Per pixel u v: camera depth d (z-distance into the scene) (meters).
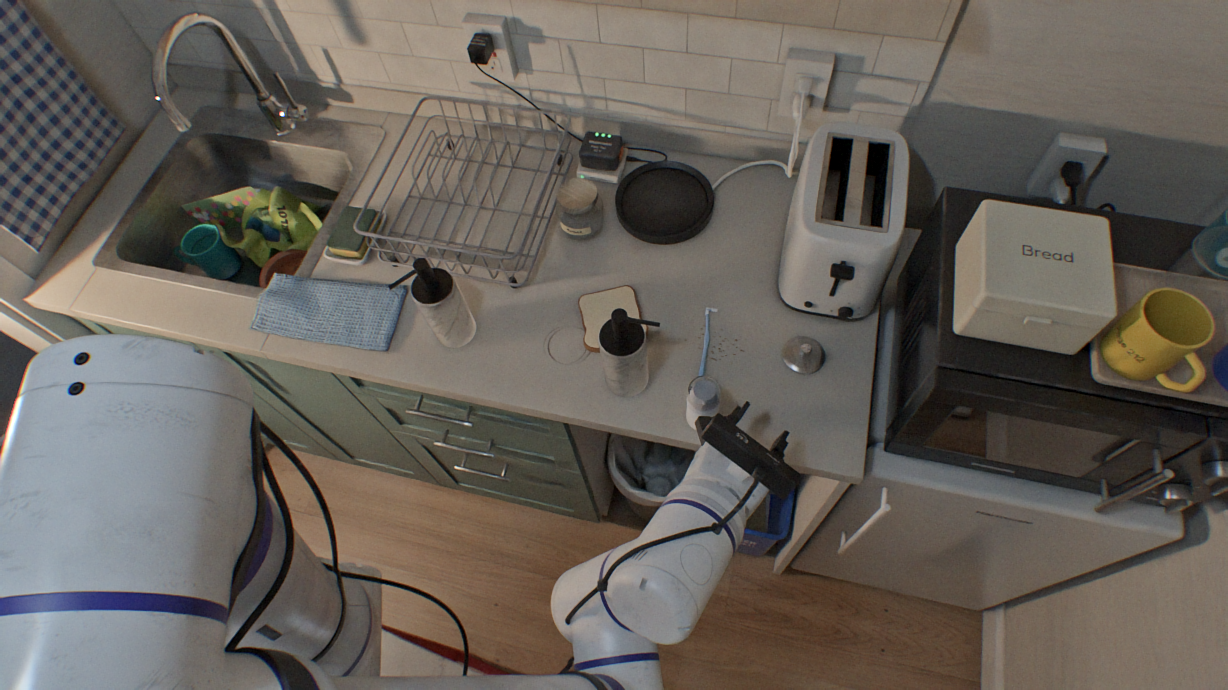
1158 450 0.872
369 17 1.250
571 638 0.835
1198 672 0.982
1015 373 0.873
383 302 1.222
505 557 1.899
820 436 1.061
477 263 1.257
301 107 1.387
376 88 1.406
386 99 1.422
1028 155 1.164
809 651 1.738
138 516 0.336
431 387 1.146
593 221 1.258
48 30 1.258
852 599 1.788
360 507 1.993
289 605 0.556
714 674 1.728
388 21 1.248
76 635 0.302
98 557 0.319
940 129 1.165
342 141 1.422
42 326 1.346
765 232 1.246
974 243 0.880
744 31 1.089
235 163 1.535
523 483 1.673
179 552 0.345
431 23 1.228
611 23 1.138
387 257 1.230
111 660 0.305
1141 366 0.820
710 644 1.762
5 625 0.298
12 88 1.144
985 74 1.054
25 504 0.324
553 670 1.758
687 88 1.217
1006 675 1.582
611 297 1.187
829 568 1.692
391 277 1.255
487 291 1.227
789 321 1.158
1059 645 1.380
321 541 1.953
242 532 0.419
